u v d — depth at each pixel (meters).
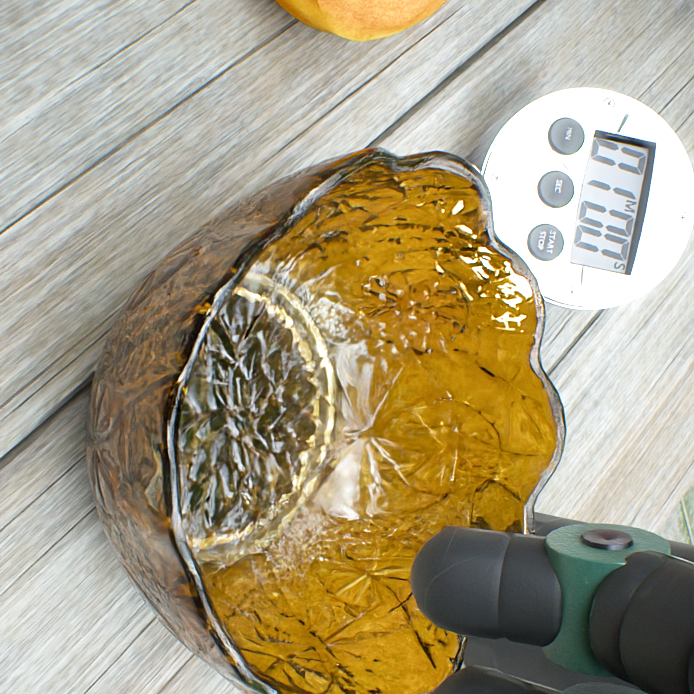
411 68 0.385
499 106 0.424
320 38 0.352
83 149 0.297
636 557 0.110
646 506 0.556
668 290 0.540
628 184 0.409
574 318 0.484
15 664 0.305
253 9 0.331
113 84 0.301
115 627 0.328
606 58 0.472
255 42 0.334
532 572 0.114
